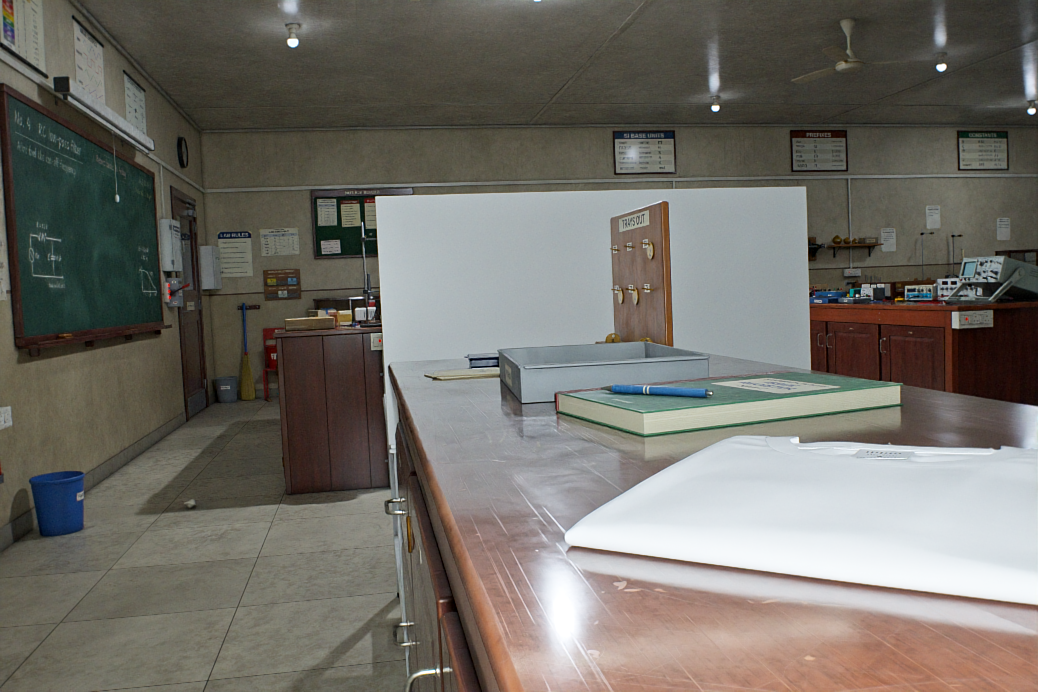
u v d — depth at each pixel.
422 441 0.853
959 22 6.500
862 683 0.300
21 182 4.229
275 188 9.533
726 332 2.108
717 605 0.382
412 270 1.966
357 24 6.020
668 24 6.348
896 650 0.325
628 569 0.438
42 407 4.422
